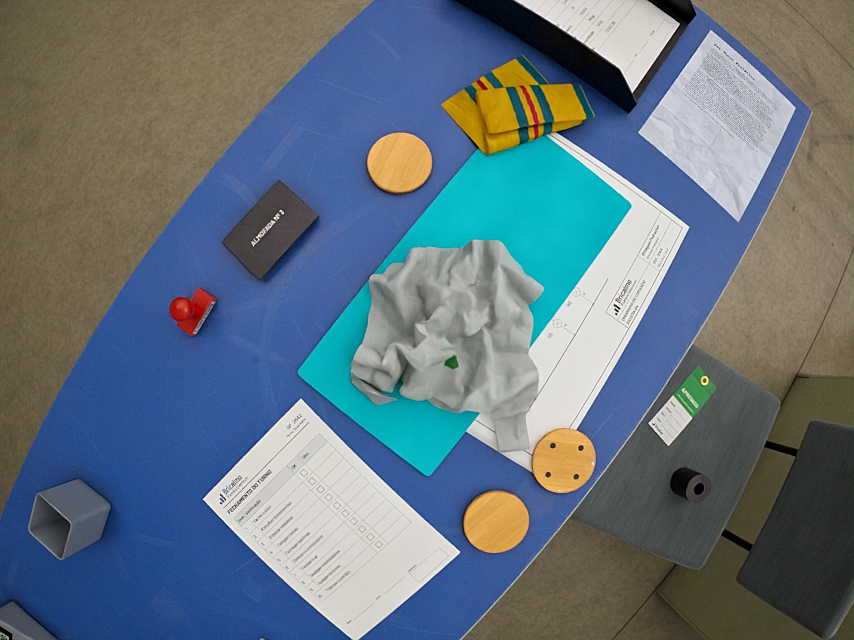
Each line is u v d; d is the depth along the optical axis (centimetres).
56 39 138.0
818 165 145.5
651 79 65.0
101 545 57.2
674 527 87.5
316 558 58.6
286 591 58.1
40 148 134.7
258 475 59.1
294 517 58.9
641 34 65.5
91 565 56.8
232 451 59.3
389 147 61.9
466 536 58.8
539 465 59.7
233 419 59.6
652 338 62.5
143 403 59.2
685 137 64.9
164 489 58.4
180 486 58.6
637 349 62.3
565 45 60.2
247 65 139.3
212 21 140.2
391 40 64.2
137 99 137.2
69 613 55.7
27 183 133.6
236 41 139.9
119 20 139.3
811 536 65.5
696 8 67.2
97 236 133.5
